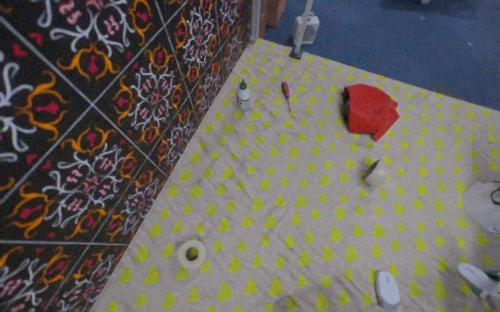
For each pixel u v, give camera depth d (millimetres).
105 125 427
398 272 685
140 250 672
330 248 705
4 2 240
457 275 691
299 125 904
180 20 530
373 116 855
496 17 2549
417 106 985
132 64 437
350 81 1028
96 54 358
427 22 2448
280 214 744
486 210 734
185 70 634
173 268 656
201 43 664
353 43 2226
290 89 986
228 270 662
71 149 376
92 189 453
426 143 901
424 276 684
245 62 1044
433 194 805
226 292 637
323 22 2349
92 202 466
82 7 314
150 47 468
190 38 599
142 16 419
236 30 889
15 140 295
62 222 412
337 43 2212
